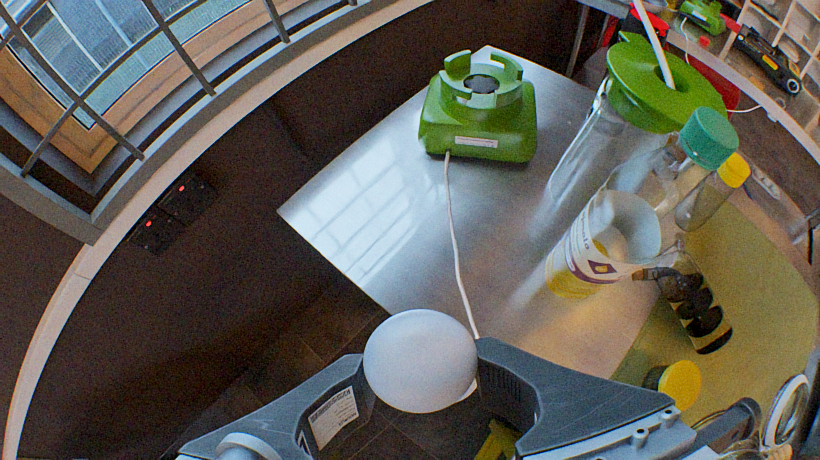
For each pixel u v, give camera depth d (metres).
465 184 0.474
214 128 0.436
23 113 0.207
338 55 0.555
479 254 0.423
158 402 0.727
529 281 0.397
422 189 0.480
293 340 1.192
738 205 0.382
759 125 1.326
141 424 0.697
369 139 0.539
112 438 0.591
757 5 0.880
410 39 0.660
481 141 0.434
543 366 0.092
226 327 0.821
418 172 0.494
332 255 0.452
